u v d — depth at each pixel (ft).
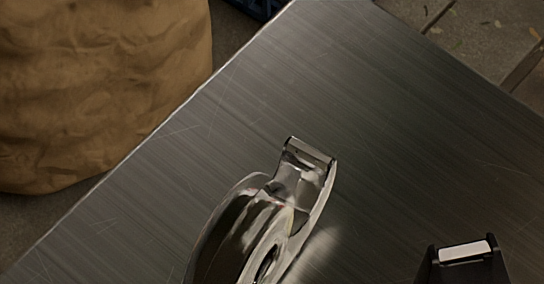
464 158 2.086
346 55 2.197
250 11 5.722
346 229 2.017
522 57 5.665
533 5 5.821
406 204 2.041
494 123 2.123
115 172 2.073
